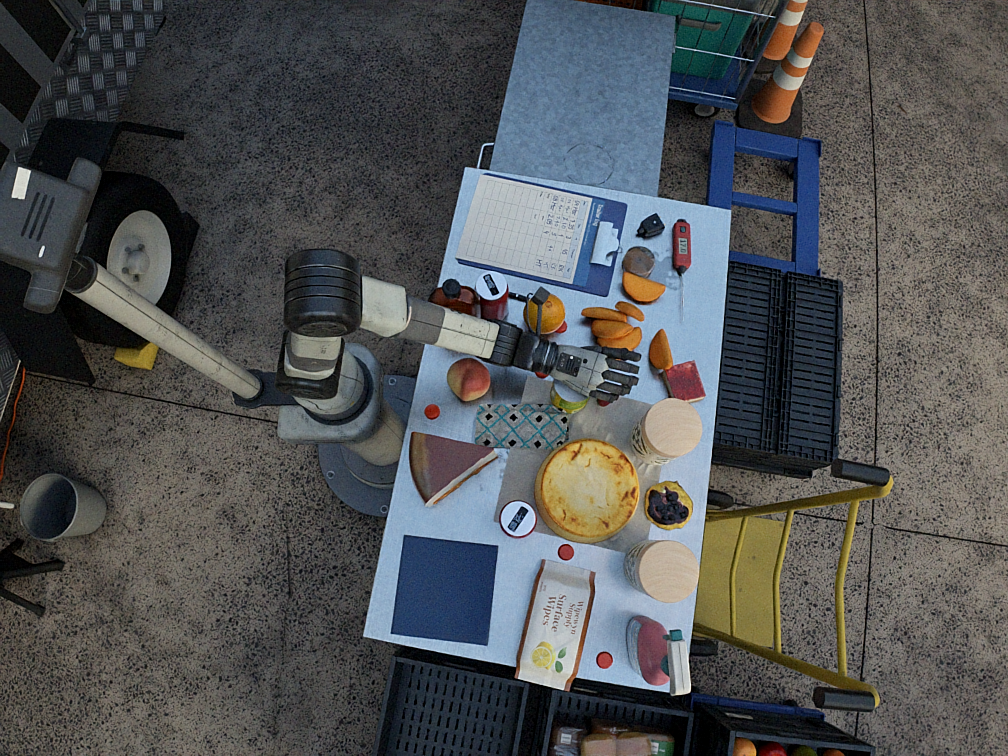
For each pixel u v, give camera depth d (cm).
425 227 233.7
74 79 174.6
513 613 114.0
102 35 181.4
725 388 180.3
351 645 196.3
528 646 107.8
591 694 164.2
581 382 108.8
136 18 194.9
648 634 100.9
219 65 255.1
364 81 251.5
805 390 180.0
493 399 124.3
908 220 234.7
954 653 193.5
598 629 113.1
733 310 188.0
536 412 121.7
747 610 197.7
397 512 118.7
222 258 231.2
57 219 62.2
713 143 224.2
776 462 186.3
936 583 199.5
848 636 195.7
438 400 124.3
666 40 182.0
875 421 214.7
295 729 189.5
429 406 123.3
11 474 210.3
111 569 202.0
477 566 115.0
